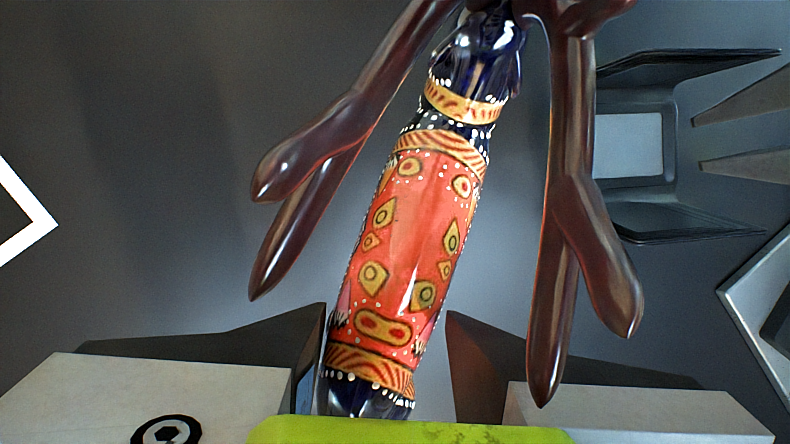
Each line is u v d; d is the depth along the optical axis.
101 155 0.320
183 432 0.061
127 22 0.318
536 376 0.061
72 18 0.312
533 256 0.379
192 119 0.329
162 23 0.322
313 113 0.343
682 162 0.398
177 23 0.324
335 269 0.352
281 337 0.097
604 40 0.379
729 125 0.404
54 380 0.069
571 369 0.089
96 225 0.322
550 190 0.070
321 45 0.341
